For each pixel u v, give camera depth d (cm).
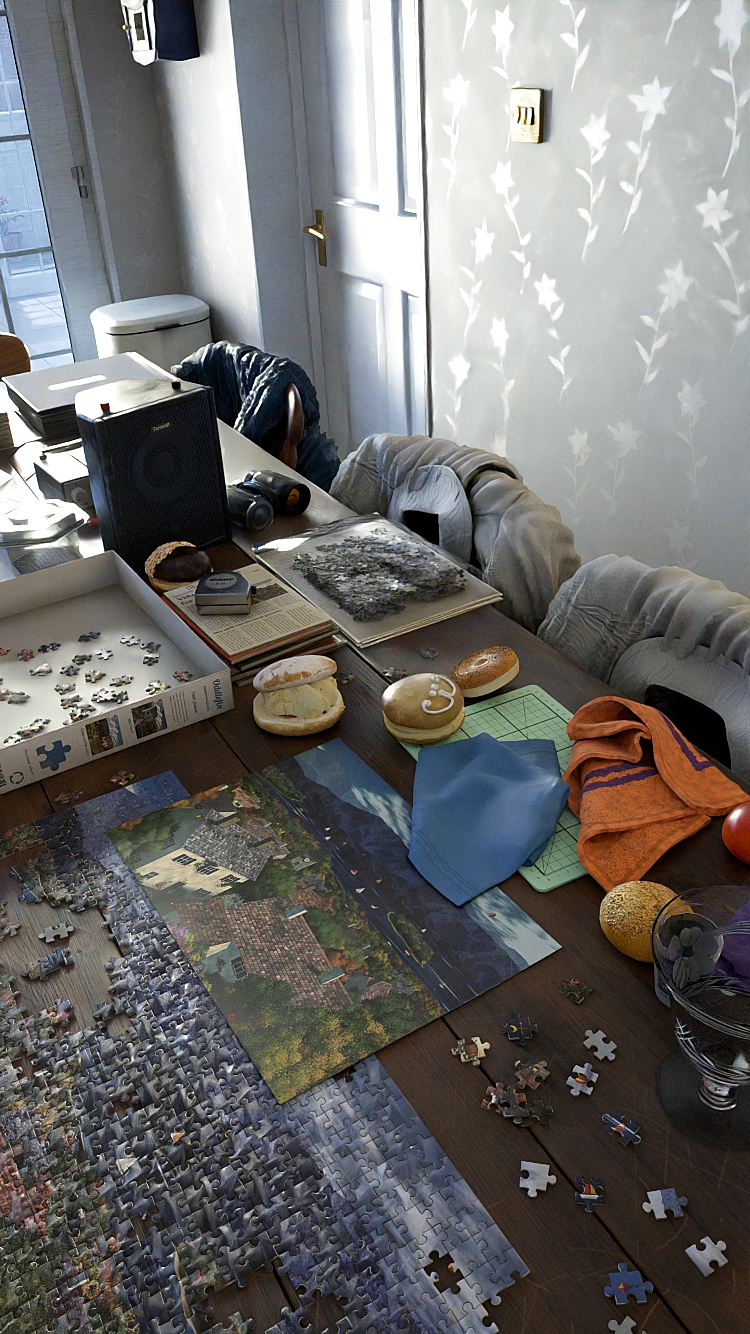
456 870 90.6
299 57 277.0
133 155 332.8
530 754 103.4
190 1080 73.9
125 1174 68.0
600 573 123.1
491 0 178.5
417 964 82.1
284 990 80.3
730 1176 65.8
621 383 179.6
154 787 103.0
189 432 140.6
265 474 159.9
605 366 181.8
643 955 80.0
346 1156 68.3
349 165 273.2
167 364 327.1
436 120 202.9
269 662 120.1
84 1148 69.7
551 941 83.2
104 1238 64.4
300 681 107.2
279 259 300.7
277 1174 67.4
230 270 316.9
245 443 187.2
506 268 197.9
